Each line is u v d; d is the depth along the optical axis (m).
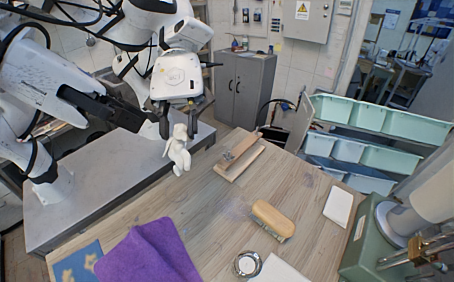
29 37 0.123
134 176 0.610
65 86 0.132
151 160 0.664
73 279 0.327
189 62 0.295
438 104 0.572
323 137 0.718
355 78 1.396
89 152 0.759
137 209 0.488
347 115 0.568
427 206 0.132
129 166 0.654
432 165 0.552
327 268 0.256
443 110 0.516
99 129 2.002
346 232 0.300
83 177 0.636
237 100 1.738
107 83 1.381
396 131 0.448
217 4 1.569
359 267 0.187
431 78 0.685
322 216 0.358
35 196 0.576
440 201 0.112
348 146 0.656
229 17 1.544
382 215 0.225
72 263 0.361
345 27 0.787
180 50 0.316
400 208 0.187
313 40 0.977
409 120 0.403
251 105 1.619
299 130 0.841
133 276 0.333
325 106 0.614
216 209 0.453
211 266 0.335
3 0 0.122
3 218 1.066
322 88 1.144
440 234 0.086
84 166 0.686
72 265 0.357
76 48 1.416
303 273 0.268
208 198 0.485
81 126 0.151
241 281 0.294
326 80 1.119
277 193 0.452
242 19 1.446
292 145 0.937
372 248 0.197
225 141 0.672
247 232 0.383
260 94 1.477
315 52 1.085
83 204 0.533
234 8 1.416
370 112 0.505
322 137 0.721
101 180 0.613
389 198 0.858
